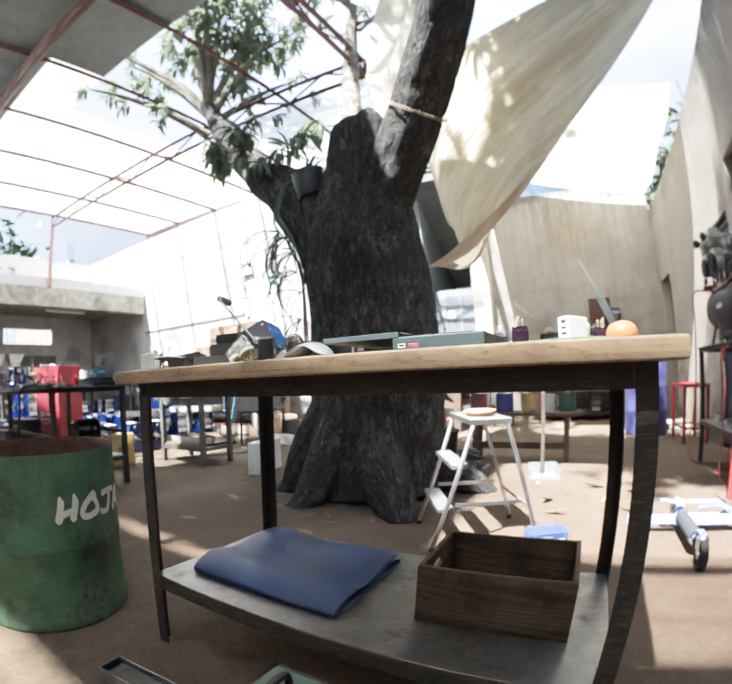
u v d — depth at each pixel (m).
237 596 1.091
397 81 2.410
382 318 2.761
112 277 12.860
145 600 1.521
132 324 12.170
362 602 1.014
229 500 3.006
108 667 1.033
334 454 2.823
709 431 3.194
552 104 2.299
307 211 3.423
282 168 4.033
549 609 0.702
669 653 0.722
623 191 5.362
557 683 0.558
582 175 5.170
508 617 0.758
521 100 2.562
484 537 1.025
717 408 2.955
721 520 1.259
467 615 0.818
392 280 2.741
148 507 1.238
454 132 3.332
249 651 1.183
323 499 2.789
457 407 5.828
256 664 1.112
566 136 4.287
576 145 4.440
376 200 2.773
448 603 0.848
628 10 1.484
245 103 5.668
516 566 0.964
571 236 6.201
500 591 0.775
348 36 4.138
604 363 0.532
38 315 12.037
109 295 10.910
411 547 1.934
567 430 3.258
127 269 12.325
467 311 8.038
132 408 11.851
